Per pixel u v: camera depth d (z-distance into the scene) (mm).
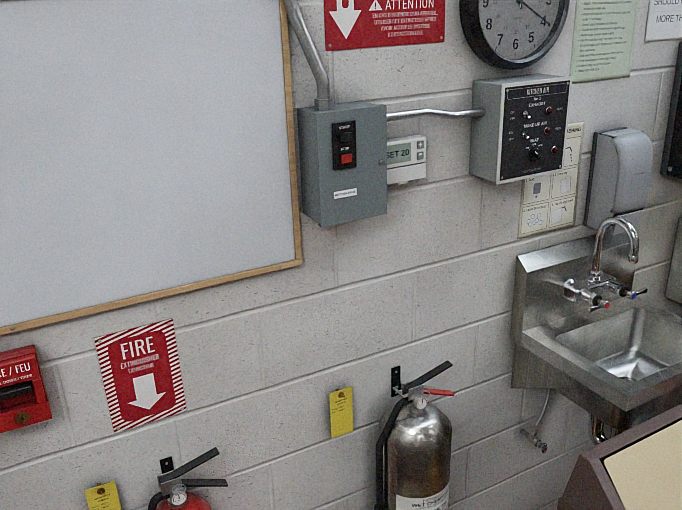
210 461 1416
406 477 1515
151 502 1293
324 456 1573
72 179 1077
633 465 1352
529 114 1388
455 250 1553
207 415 1372
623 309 1796
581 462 1348
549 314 1732
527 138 1384
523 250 1666
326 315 1434
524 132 1395
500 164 1396
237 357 1360
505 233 1615
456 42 1359
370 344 1524
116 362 1231
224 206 1224
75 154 1066
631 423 1516
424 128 1393
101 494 1270
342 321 1461
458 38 1358
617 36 1573
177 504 1298
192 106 1132
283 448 1503
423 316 1575
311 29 1198
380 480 1554
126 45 1048
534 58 1417
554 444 2030
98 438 1268
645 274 1961
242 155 1207
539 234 1675
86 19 1007
